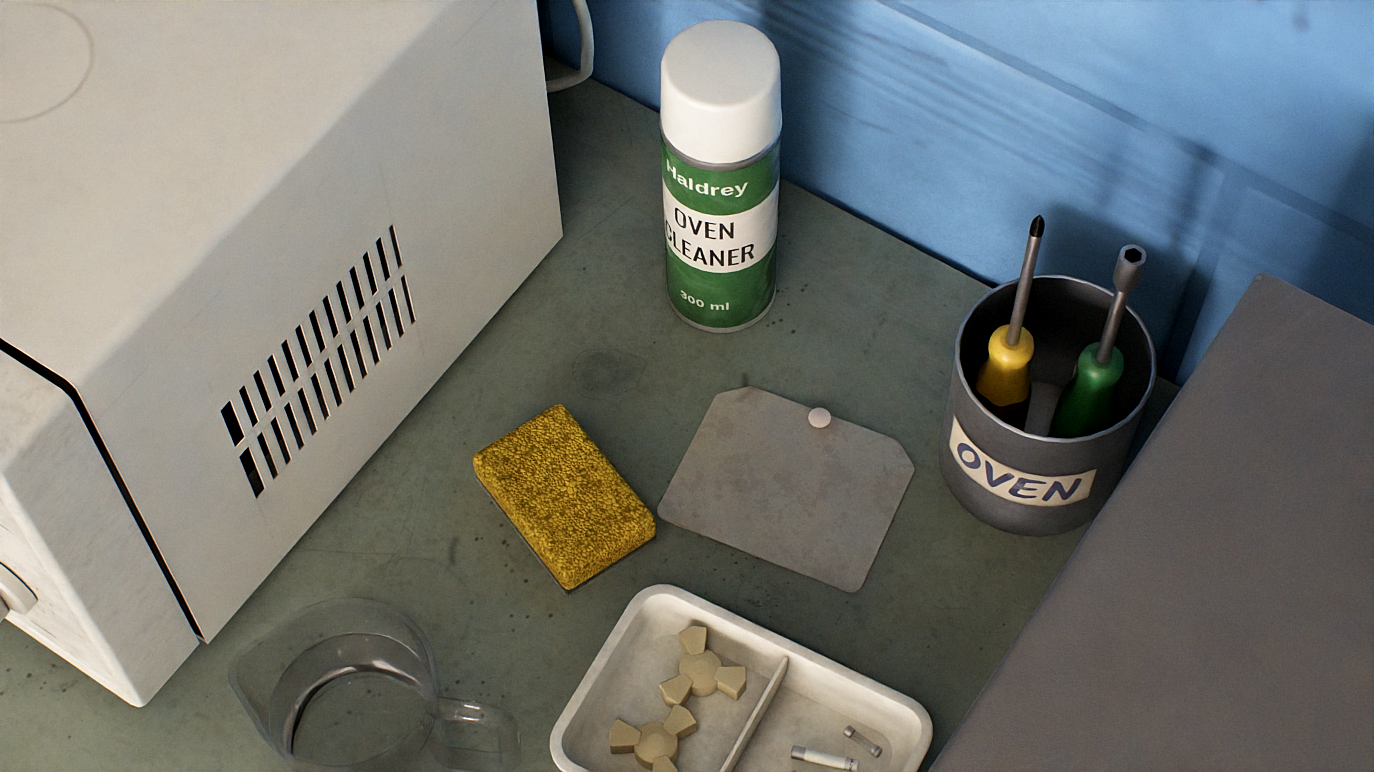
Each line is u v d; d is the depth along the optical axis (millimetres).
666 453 1087
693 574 1051
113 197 857
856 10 1033
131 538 908
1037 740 721
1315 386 791
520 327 1128
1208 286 1037
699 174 1005
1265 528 761
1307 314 808
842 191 1160
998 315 1039
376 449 1075
